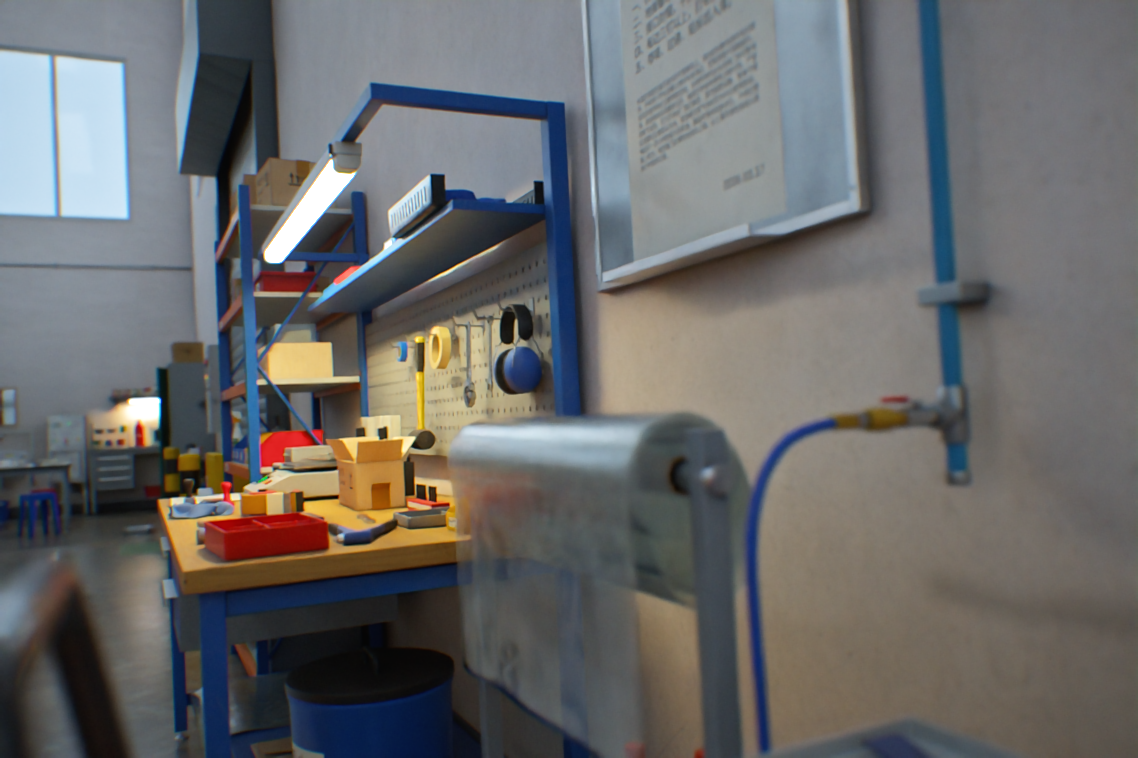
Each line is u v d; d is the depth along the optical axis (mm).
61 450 11968
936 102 980
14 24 12231
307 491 2693
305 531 1625
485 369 2235
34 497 9620
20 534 9740
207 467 5005
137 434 12401
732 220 1349
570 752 1788
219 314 4220
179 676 3043
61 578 442
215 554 1652
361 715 1677
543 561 1787
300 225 2450
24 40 12272
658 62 1520
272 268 5388
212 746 1507
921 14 988
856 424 911
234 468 3776
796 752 804
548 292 1883
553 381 1876
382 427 2972
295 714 1737
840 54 1135
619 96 1644
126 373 12604
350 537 1679
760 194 1287
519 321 1888
